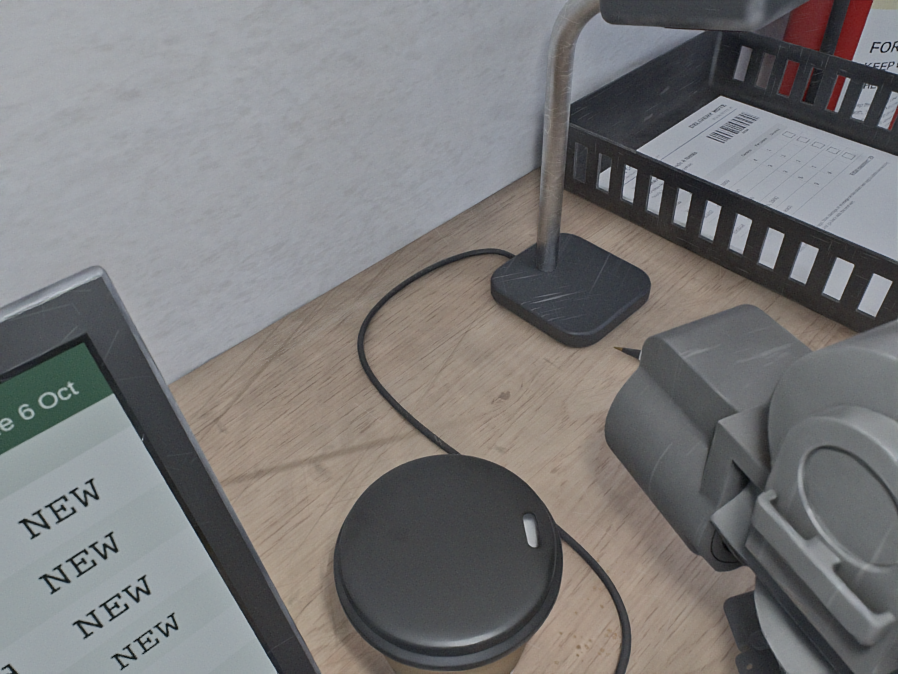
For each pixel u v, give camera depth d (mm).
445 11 500
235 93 420
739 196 504
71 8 340
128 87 376
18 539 196
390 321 521
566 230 591
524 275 527
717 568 230
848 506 136
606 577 372
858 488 132
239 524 241
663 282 541
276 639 262
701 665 344
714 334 220
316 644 357
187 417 463
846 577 140
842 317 497
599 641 354
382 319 523
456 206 614
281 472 431
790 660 179
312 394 474
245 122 434
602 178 632
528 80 599
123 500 211
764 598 189
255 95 430
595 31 630
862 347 130
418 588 269
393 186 549
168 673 237
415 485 301
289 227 497
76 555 207
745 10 302
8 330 181
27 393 187
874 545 133
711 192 519
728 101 723
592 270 529
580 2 389
